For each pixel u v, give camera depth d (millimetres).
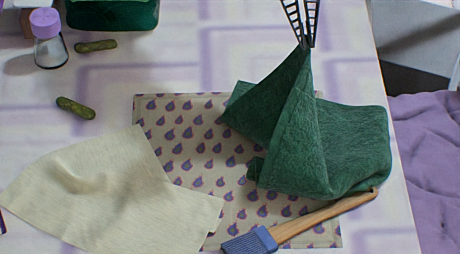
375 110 1199
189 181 1140
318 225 1096
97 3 1273
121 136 1188
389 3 2030
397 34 1961
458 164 1506
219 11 1357
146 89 1248
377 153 1130
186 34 1323
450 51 1927
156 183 1119
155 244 1072
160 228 1090
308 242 1079
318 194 1084
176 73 1269
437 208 1444
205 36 1320
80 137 1190
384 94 1243
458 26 1980
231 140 1185
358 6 1365
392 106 1594
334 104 1224
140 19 1299
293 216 1105
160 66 1278
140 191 1109
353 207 1116
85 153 1169
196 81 1259
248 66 1279
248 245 1063
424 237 1409
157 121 1207
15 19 1343
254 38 1317
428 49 1931
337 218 1103
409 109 1589
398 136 1549
